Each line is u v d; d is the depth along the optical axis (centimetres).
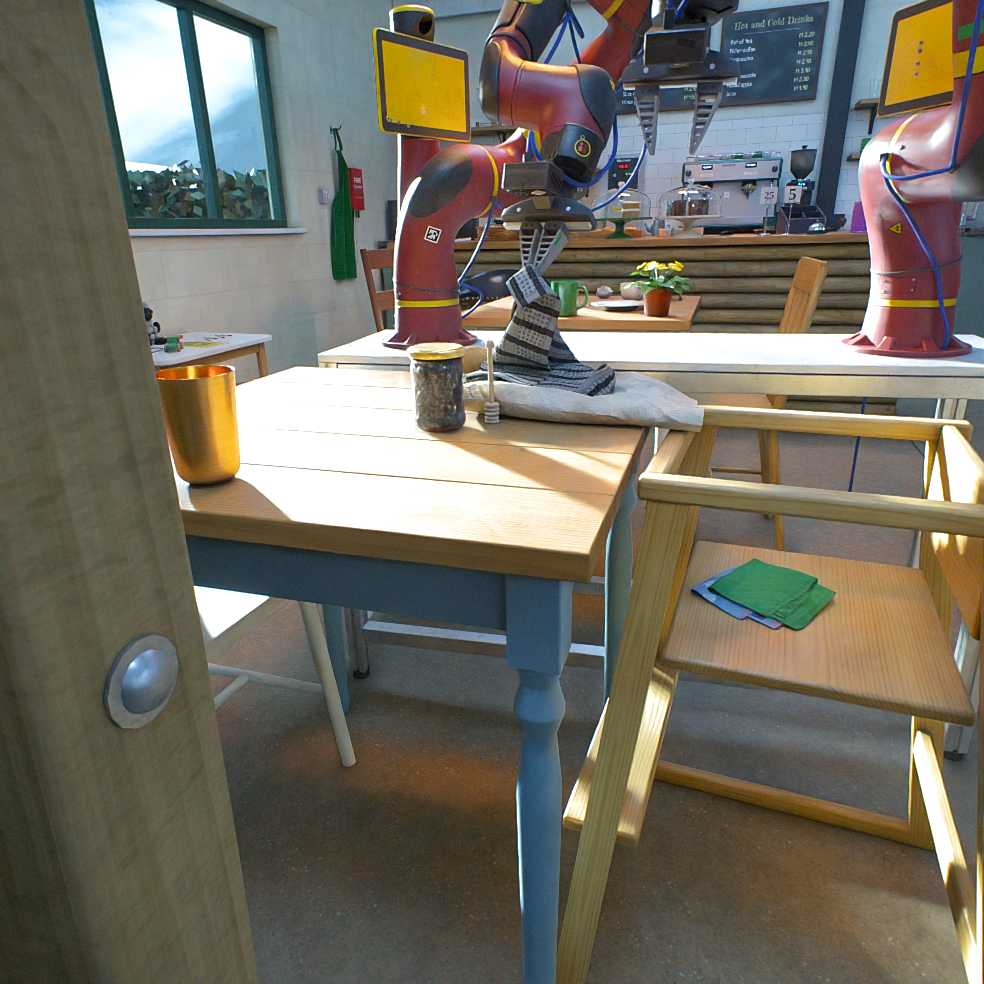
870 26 486.8
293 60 450.6
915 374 120.5
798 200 336.1
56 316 13.4
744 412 101.9
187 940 18.5
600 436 90.1
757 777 137.9
